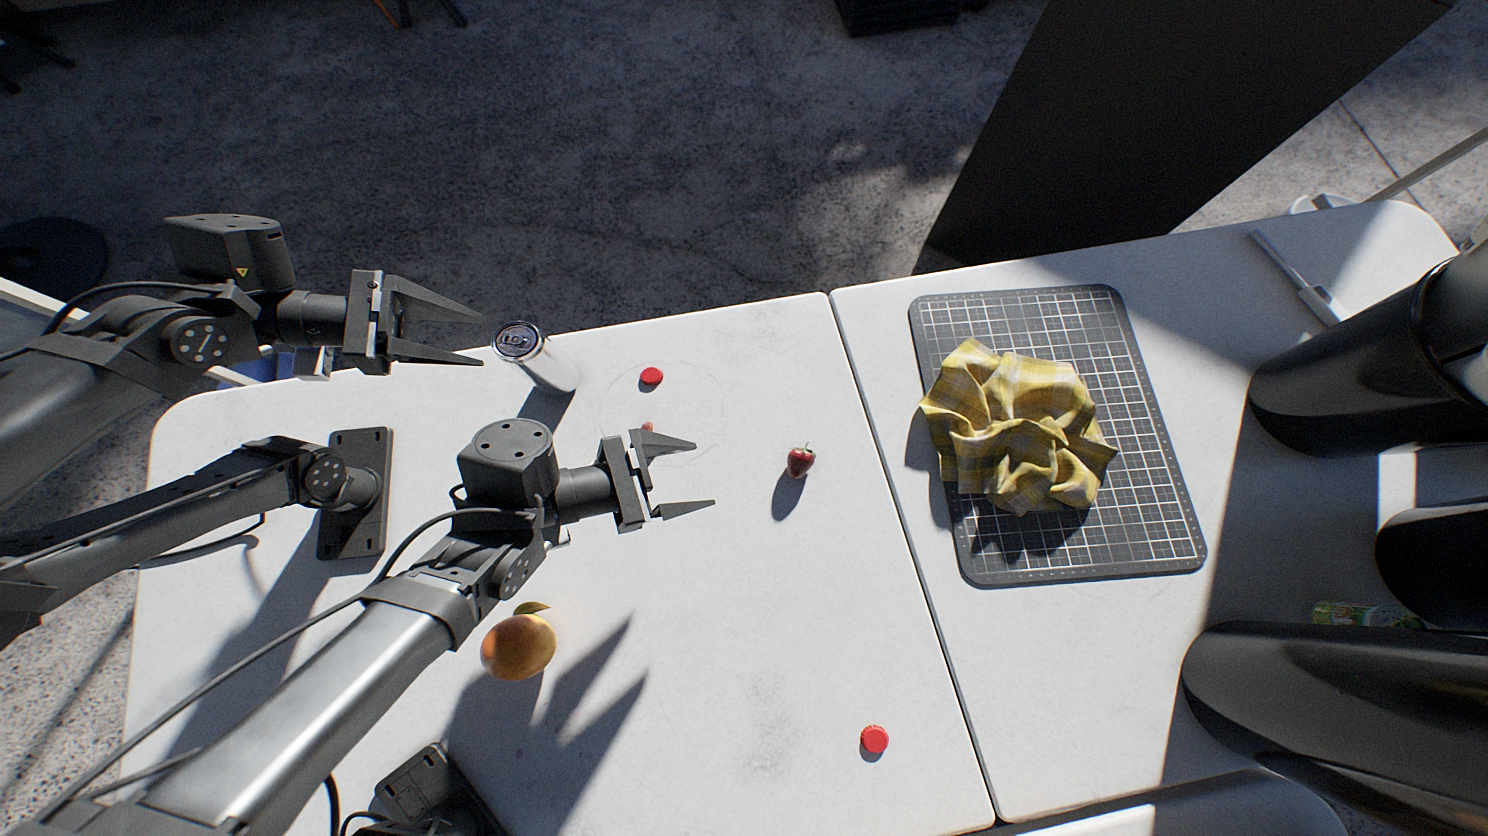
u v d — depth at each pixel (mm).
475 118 1829
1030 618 657
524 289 1628
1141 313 783
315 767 300
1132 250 815
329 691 322
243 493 523
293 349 1567
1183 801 601
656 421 733
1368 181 1751
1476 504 603
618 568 674
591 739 617
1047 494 671
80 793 1231
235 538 685
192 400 741
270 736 296
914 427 730
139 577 671
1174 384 750
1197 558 675
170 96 1856
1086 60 993
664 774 606
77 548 413
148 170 1761
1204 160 1025
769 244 1676
